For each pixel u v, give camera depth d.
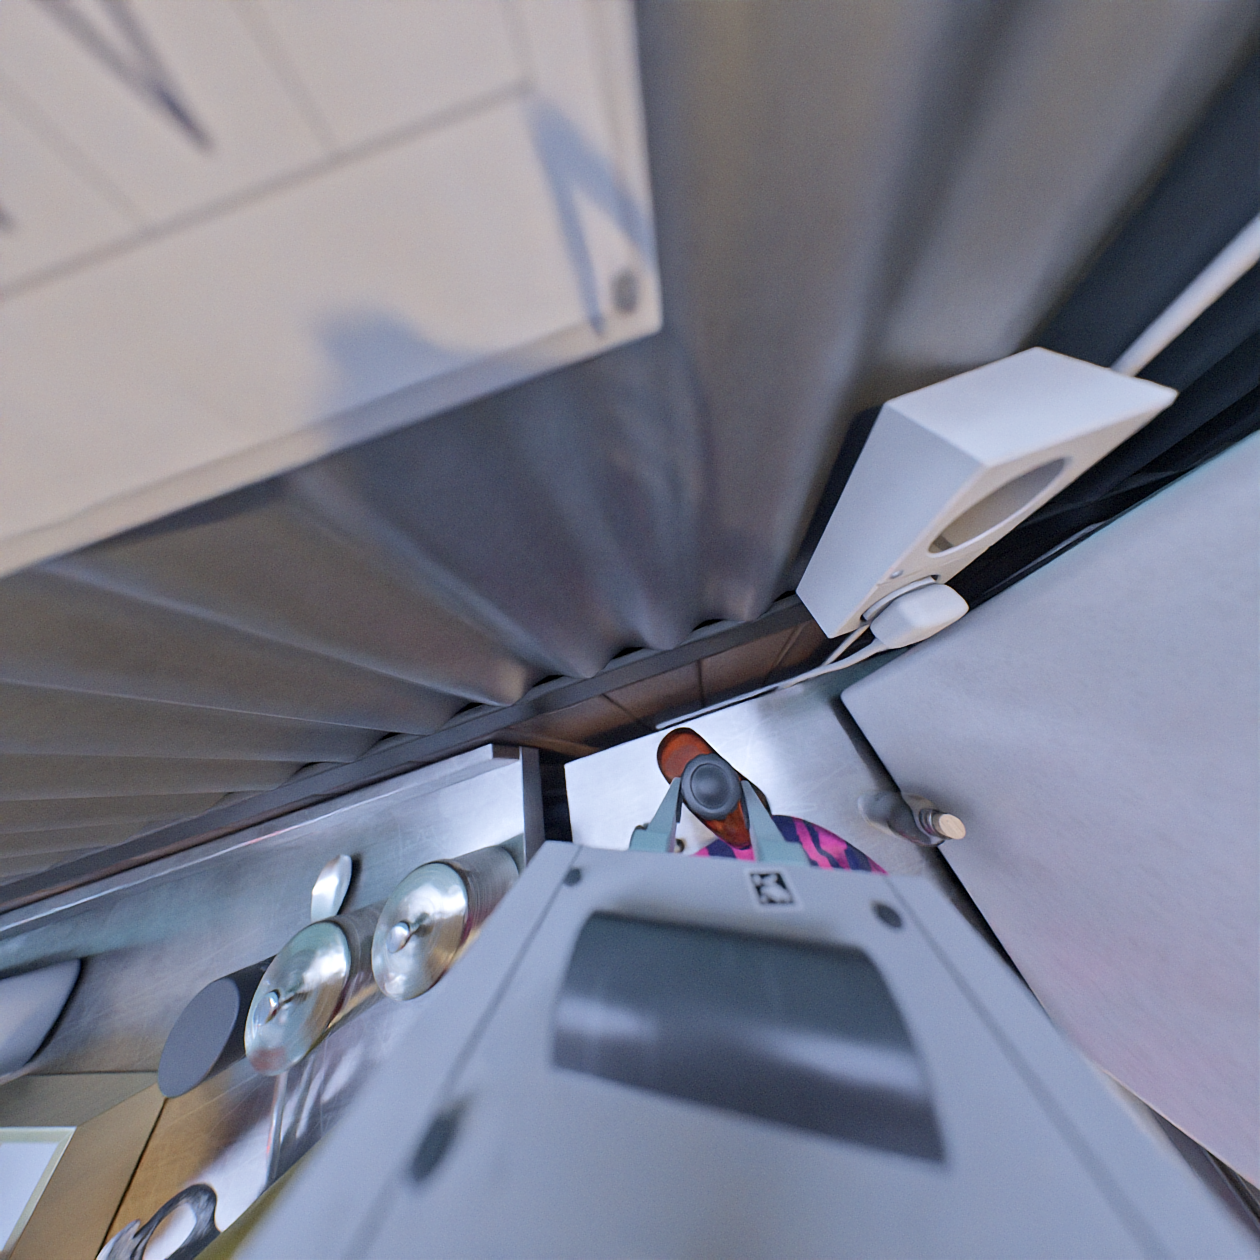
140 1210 0.217
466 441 0.087
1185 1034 0.133
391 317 0.053
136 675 0.111
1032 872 0.177
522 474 0.101
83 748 0.134
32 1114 0.228
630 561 0.135
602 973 0.056
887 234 0.068
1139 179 0.072
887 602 0.150
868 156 0.057
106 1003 0.288
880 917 0.071
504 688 0.214
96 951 0.314
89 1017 0.285
